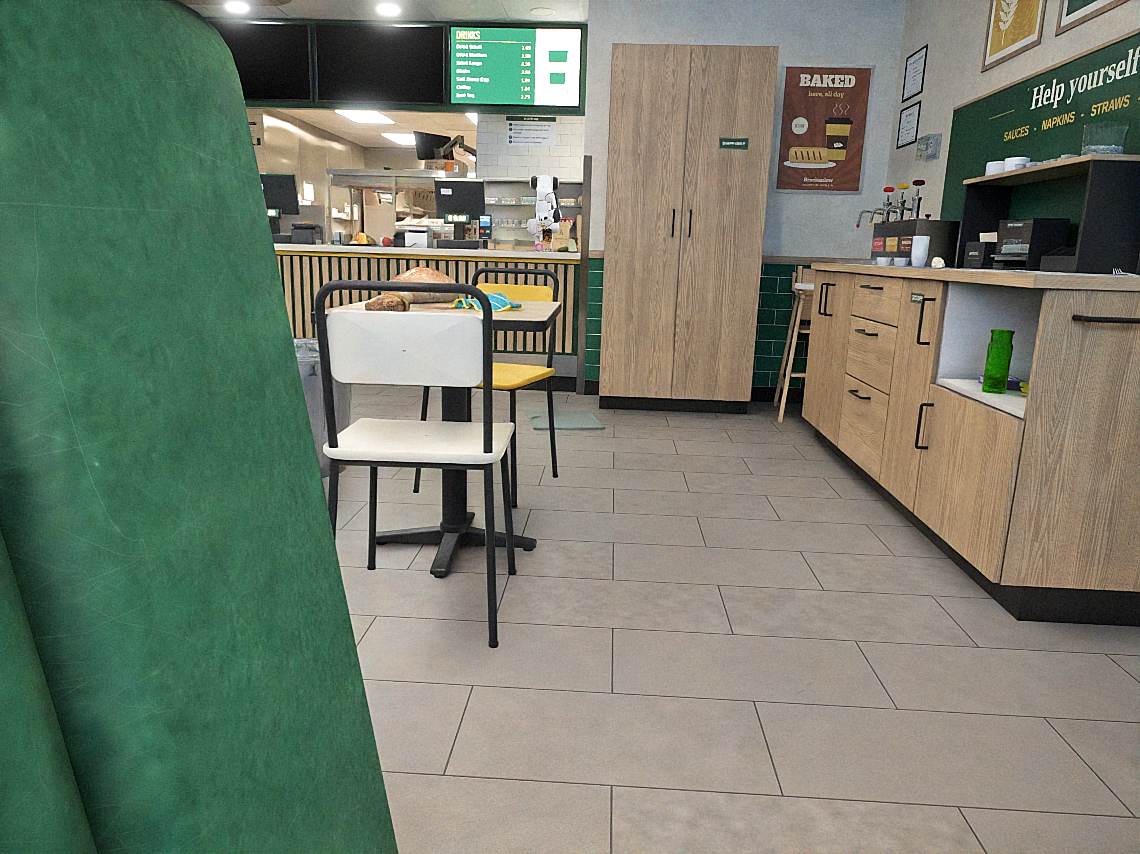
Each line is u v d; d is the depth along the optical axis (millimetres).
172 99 245
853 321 3360
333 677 314
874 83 4705
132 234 217
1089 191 2399
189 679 219
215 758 227
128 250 214
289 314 5223
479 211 5392
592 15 4706
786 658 1860
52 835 165
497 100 6583
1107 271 2447
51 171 188
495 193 7658
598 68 4768
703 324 4539
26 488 180
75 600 187
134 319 213
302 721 283
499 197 7486
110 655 195
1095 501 2009
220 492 246
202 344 246
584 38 6491
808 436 4187
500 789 1379
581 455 3653
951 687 1755
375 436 1957
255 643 257
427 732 1534
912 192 4383
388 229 15021
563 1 5911
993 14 3500
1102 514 2015
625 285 4515
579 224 7366
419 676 1733
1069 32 2902
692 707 1646
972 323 2474
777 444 3986
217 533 242
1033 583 2065
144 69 232
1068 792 1416
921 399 2594
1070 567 2050
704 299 4508
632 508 2917
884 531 2753
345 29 6526
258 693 255
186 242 243
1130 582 2050
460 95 6590
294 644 284
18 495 180
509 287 3193
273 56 6602
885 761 1488
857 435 3243
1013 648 1942
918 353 2635
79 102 201
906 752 1517
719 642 1927
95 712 193
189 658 220
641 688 1712
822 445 3994
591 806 1343
